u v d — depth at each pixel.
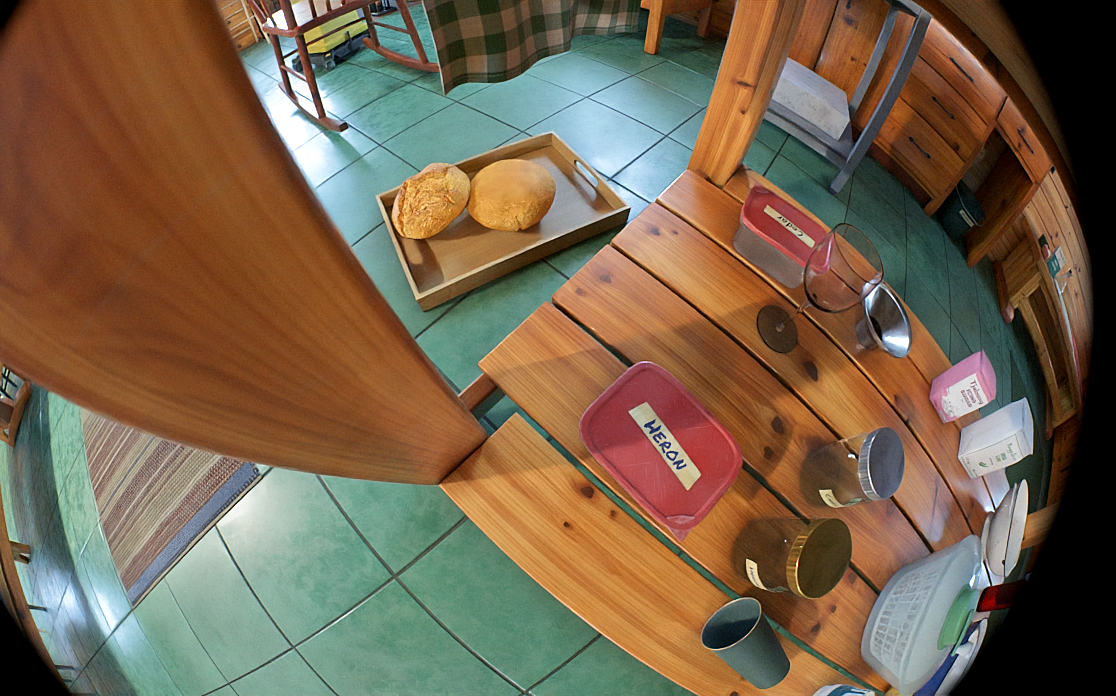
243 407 0.091
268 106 1.319
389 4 2.063
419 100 1.124
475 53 0.221
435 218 0.713
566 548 0.325
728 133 0.501
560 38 0.257
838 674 0.150
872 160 0.957
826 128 0.759
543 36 0.252
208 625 0.380
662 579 0.297
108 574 0.363
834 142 0.752
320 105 1.026
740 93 0.429
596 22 0.282
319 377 0.114
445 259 0.764
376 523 0.528
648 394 0.331
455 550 0.505
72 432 0.576
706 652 0.240
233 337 0.076
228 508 0.525
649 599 0.287
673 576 0.296
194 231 0.053
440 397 0.208
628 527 0.330
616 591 0.296
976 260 0.611
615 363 0.419
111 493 0.496
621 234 0.509
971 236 0.665
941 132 0.533
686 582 0.291
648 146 0.929
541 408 0.400
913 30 0.248
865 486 0.211
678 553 0.473
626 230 0.512
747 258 0.479
